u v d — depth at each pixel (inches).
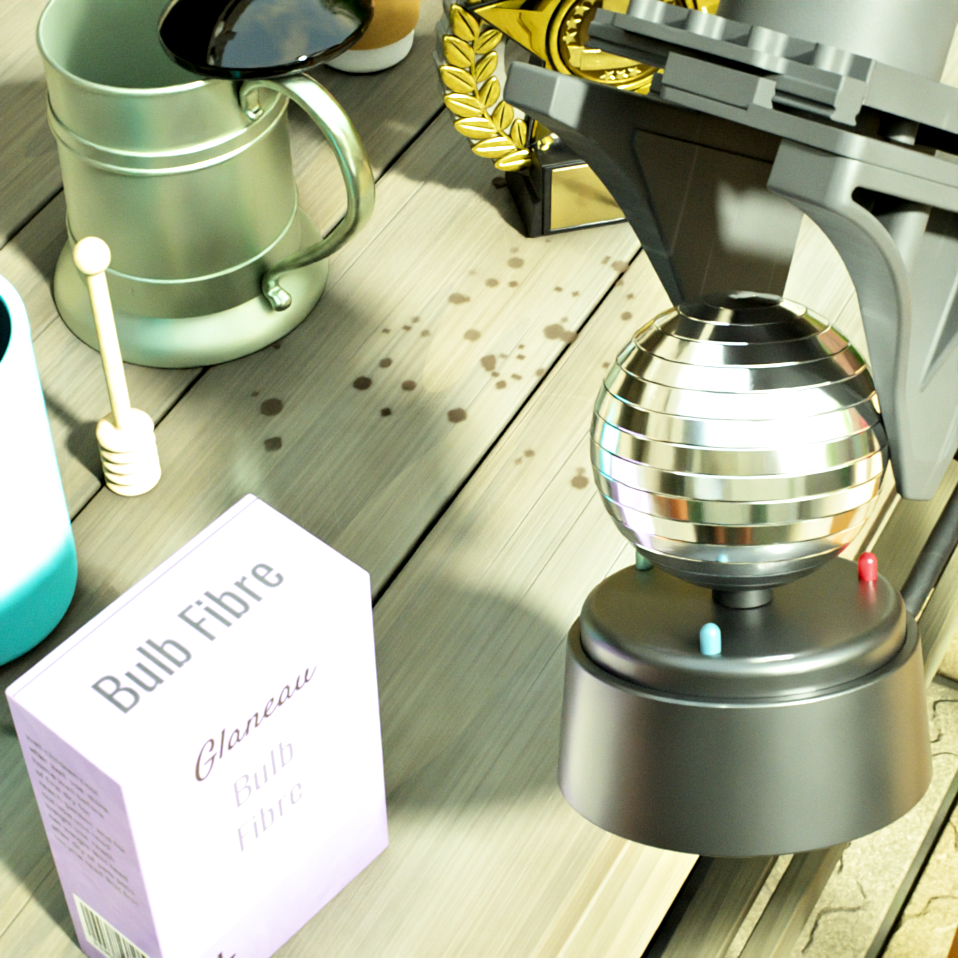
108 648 21.81
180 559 22.61
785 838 20.72
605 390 21.08
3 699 27.74
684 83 19.15
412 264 33.42
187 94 28.81
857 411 20.42
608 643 21.28
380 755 24.78
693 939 53.04
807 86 18.40
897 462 21.04
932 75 19.85
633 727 20.96
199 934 23.44
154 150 29.41
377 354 32.06
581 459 30.59
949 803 67.26
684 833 20.88
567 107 20.47
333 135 28.24
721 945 52.91
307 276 32.64
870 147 17.81
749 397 20.05
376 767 24.85
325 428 31.03
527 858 26.09
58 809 22.49
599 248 33.65
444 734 27.37
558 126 20.93
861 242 18.67
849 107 18.31
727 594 21.73
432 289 33.02
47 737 21.35
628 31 20.00
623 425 20.62
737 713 20.46
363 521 29.82
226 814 22.58
